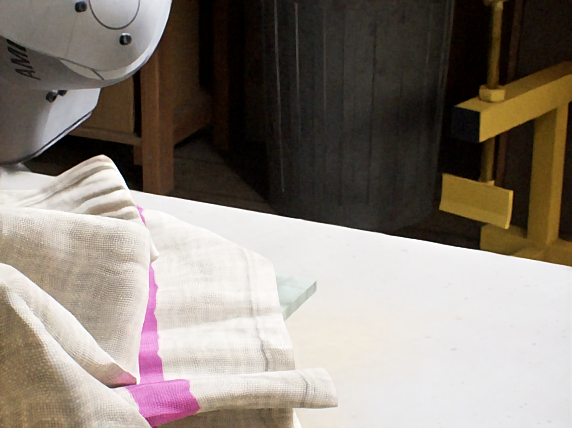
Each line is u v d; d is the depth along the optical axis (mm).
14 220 464
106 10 641
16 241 462
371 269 543
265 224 581
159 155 3103
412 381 466
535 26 2943
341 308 513
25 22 619
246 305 496
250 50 3394
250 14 3365
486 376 469
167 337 475
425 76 2903
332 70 2855
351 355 478
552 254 2803
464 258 553
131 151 3401
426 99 2927
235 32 3338
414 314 509
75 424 323
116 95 3117
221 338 470
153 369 454
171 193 3164
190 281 502
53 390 325
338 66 2849
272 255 553
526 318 507
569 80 2715
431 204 3088
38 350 329
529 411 449
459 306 515
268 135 3031
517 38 2967
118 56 652
